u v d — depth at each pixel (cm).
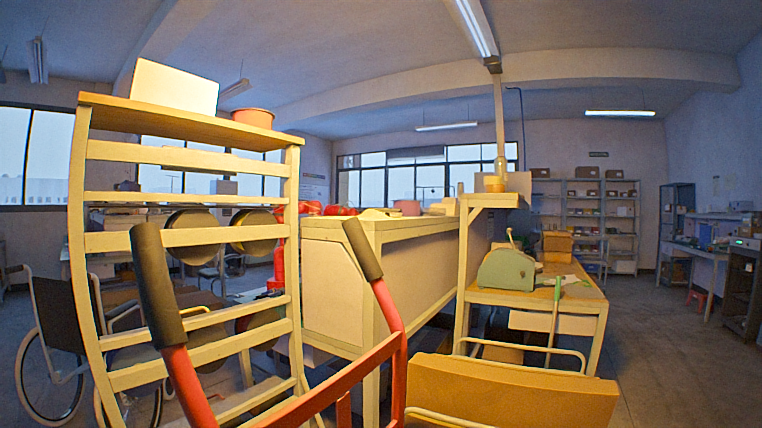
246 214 84.5
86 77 263.0
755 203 152.6
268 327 81.9
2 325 113.5
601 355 186.0
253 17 239.0
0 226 173.6
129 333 51.4
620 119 453.3
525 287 133.8
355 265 85.8
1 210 175.2
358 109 440.0
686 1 122.3
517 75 304.2
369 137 762.6
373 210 111.5
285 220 90.2
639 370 149.6
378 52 329.7
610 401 49.5
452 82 347.1
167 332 18.8
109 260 174.0
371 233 81.5
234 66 340.5
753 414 50.3
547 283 147.3
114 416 37.6
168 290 20.7
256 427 20.9
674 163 375.3
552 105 456.4
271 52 316.0
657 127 410.4
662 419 93.2
